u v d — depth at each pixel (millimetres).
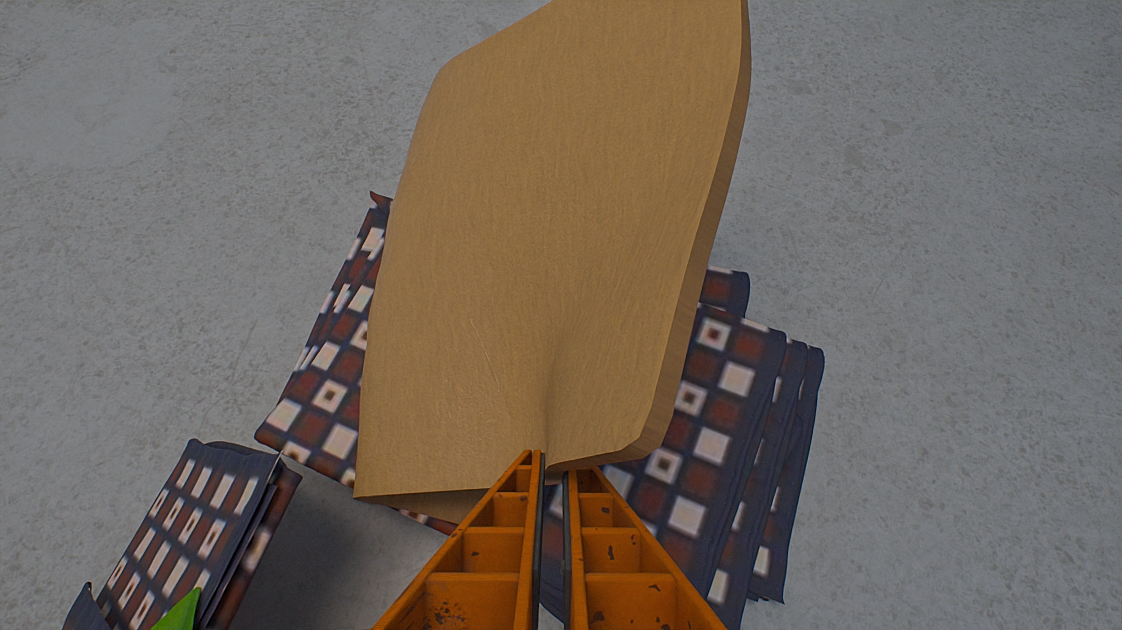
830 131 326
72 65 327
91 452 235
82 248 276
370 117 318
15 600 212
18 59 328
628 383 96
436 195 187
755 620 217
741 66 123
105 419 241
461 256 176
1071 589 226
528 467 128
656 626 88
